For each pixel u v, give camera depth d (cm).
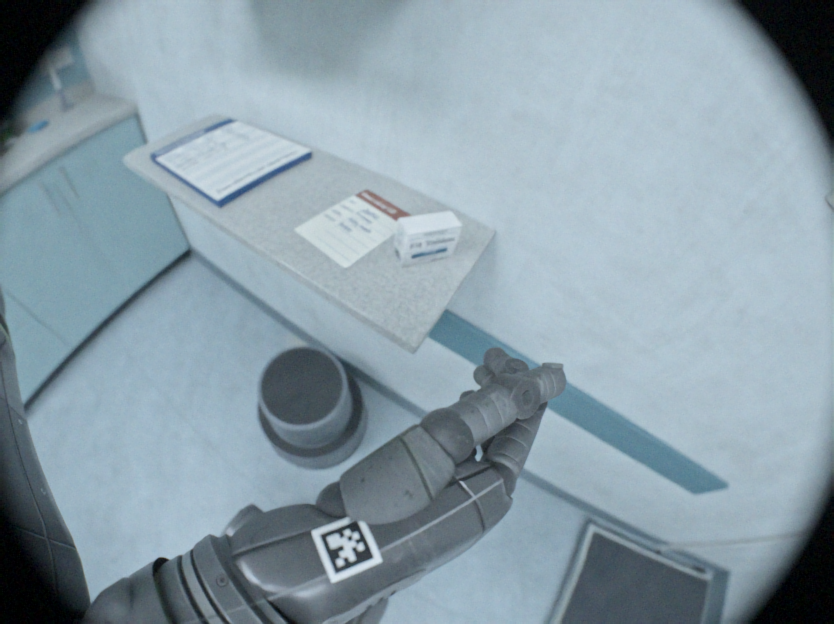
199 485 92.5
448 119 38.3
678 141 24.7
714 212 26.7
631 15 18.7
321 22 34.4
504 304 57.7
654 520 86.4
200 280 142.0
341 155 52.3
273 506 95.2
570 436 76.7
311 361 89.4
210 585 6.0
